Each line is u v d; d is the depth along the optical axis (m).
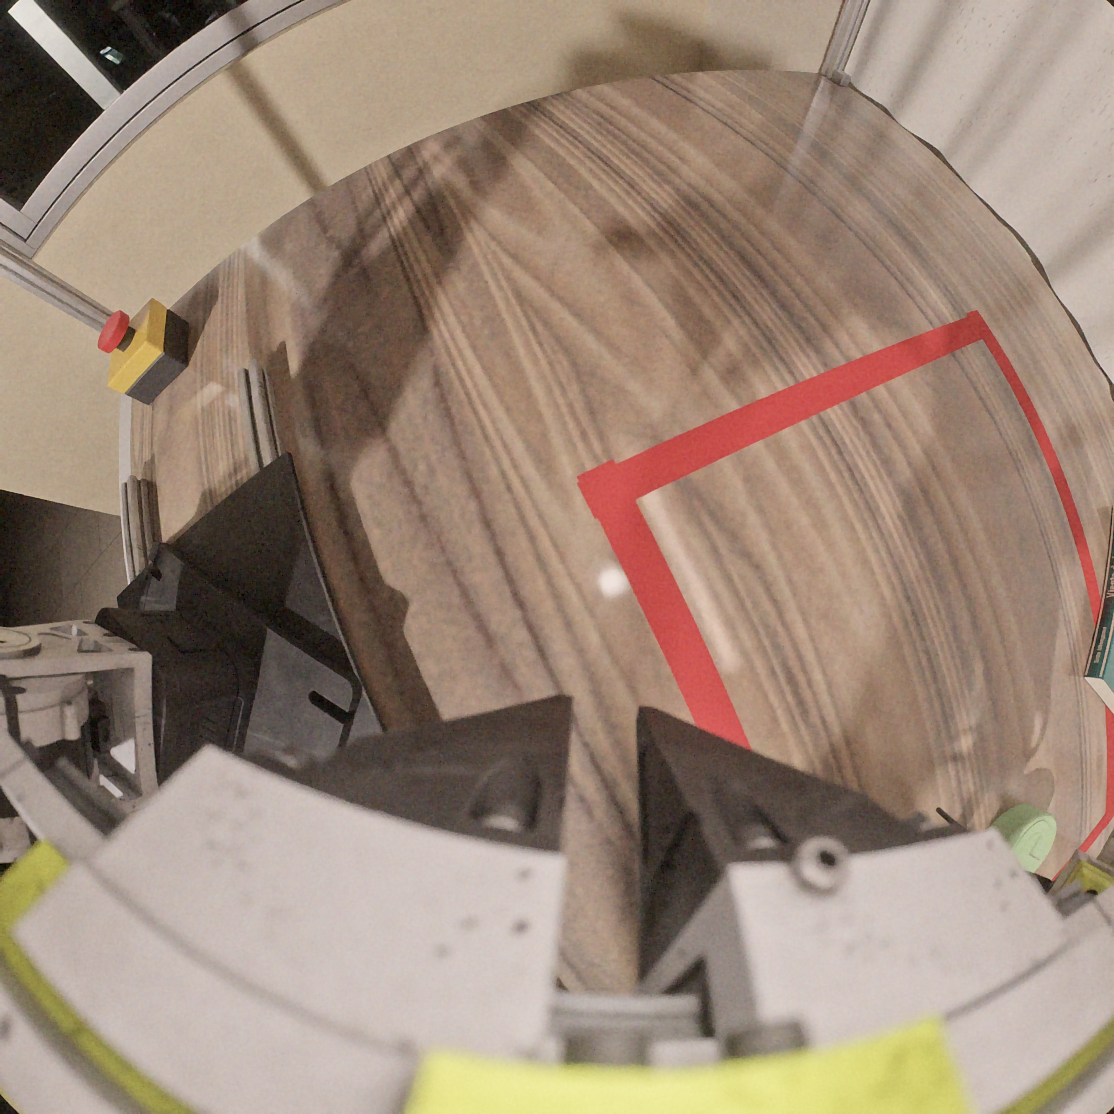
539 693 0.216
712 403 0.225
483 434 0.234
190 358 0.273
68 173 0.186
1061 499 0.192
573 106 0.270
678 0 0.313
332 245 0.269
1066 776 0.164
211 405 0.262
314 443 0.245
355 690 0.191
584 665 0.216
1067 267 0.176
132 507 0.239
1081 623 0.179
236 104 0.276
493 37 0.348
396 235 0.262
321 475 0.242
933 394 0.212
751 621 0.210
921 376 0.214
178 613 0.185
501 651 0.220
